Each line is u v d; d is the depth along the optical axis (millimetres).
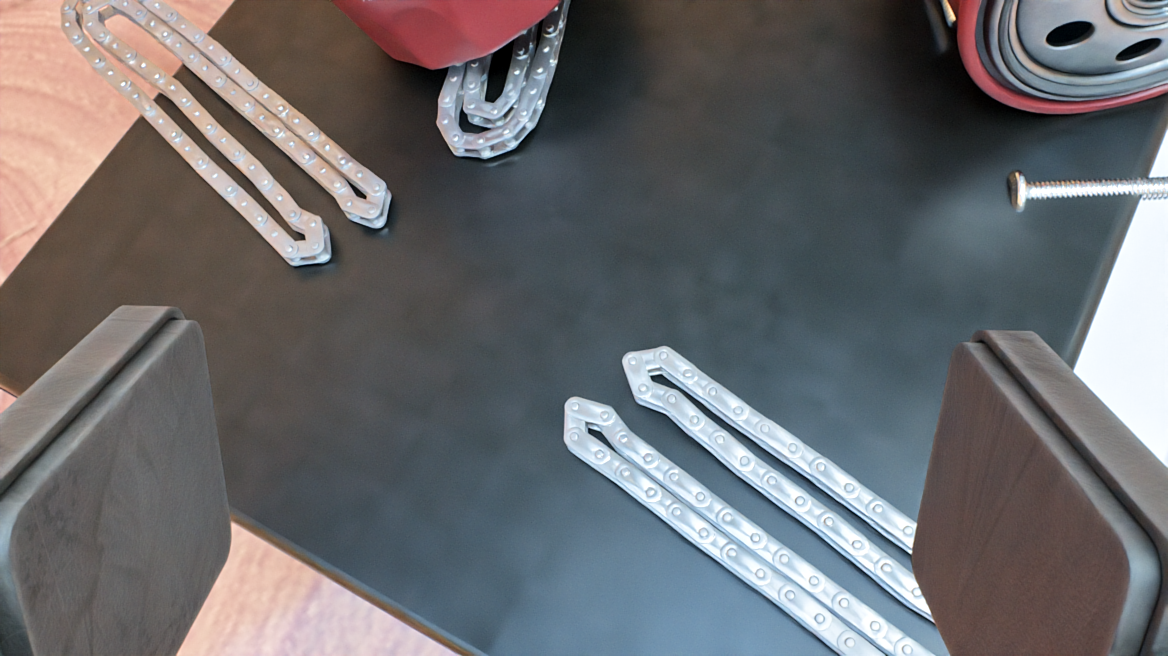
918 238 262
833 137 279
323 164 295
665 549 237
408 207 292
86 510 79
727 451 238
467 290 276
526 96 293
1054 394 87
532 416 257
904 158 273
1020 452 86
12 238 357
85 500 78
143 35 389
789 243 267
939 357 247
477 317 272
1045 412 86
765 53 296
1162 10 238
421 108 307
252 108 310
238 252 294
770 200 274
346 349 274
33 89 380
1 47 388
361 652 302
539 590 237
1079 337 244
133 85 322
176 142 309
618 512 243
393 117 307
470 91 298
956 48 286
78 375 85
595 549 240
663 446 248
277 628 305
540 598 237
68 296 297
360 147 304
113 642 84
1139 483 74
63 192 363
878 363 249
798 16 300
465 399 262
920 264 259
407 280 281
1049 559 80
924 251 260
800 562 225
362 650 303
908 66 286
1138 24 240
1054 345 244
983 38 240
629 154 288
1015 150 269
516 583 239
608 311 267
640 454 241
